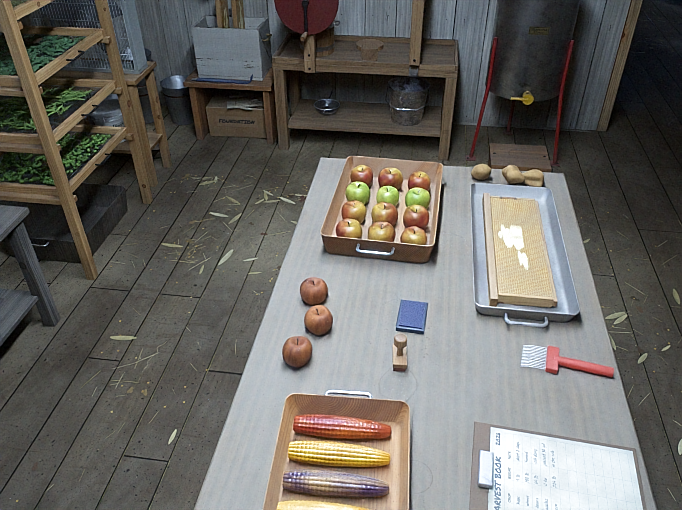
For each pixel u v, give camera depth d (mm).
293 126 3721
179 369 2383
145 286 2778
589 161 3671
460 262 1612
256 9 3844
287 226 3148
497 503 1066
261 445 1169
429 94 3623
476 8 3652
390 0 3695
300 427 1161
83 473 2025
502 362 1333
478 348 1367
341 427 1153
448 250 1654
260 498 1082
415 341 1385
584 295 1506
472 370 1316
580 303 1483
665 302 2673
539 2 3037
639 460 1139
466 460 1141
